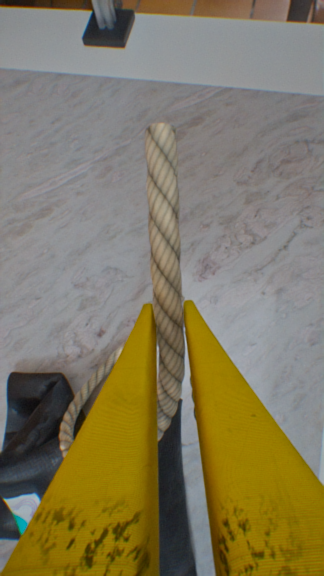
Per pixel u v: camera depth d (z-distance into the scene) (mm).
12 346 369
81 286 382
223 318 357
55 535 55
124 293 375
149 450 74
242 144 419
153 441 81
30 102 472
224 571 52
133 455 69
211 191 403
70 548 53
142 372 93
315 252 369
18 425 339
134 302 371
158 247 113
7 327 376
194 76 462
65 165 434
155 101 452
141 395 85
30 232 409
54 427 301
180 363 131
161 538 264
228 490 60
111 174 424
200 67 465
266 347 344
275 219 385
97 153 435
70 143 444
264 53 463
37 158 442
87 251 395
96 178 424
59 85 477
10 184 433
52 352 362
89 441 73
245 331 350
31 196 425
